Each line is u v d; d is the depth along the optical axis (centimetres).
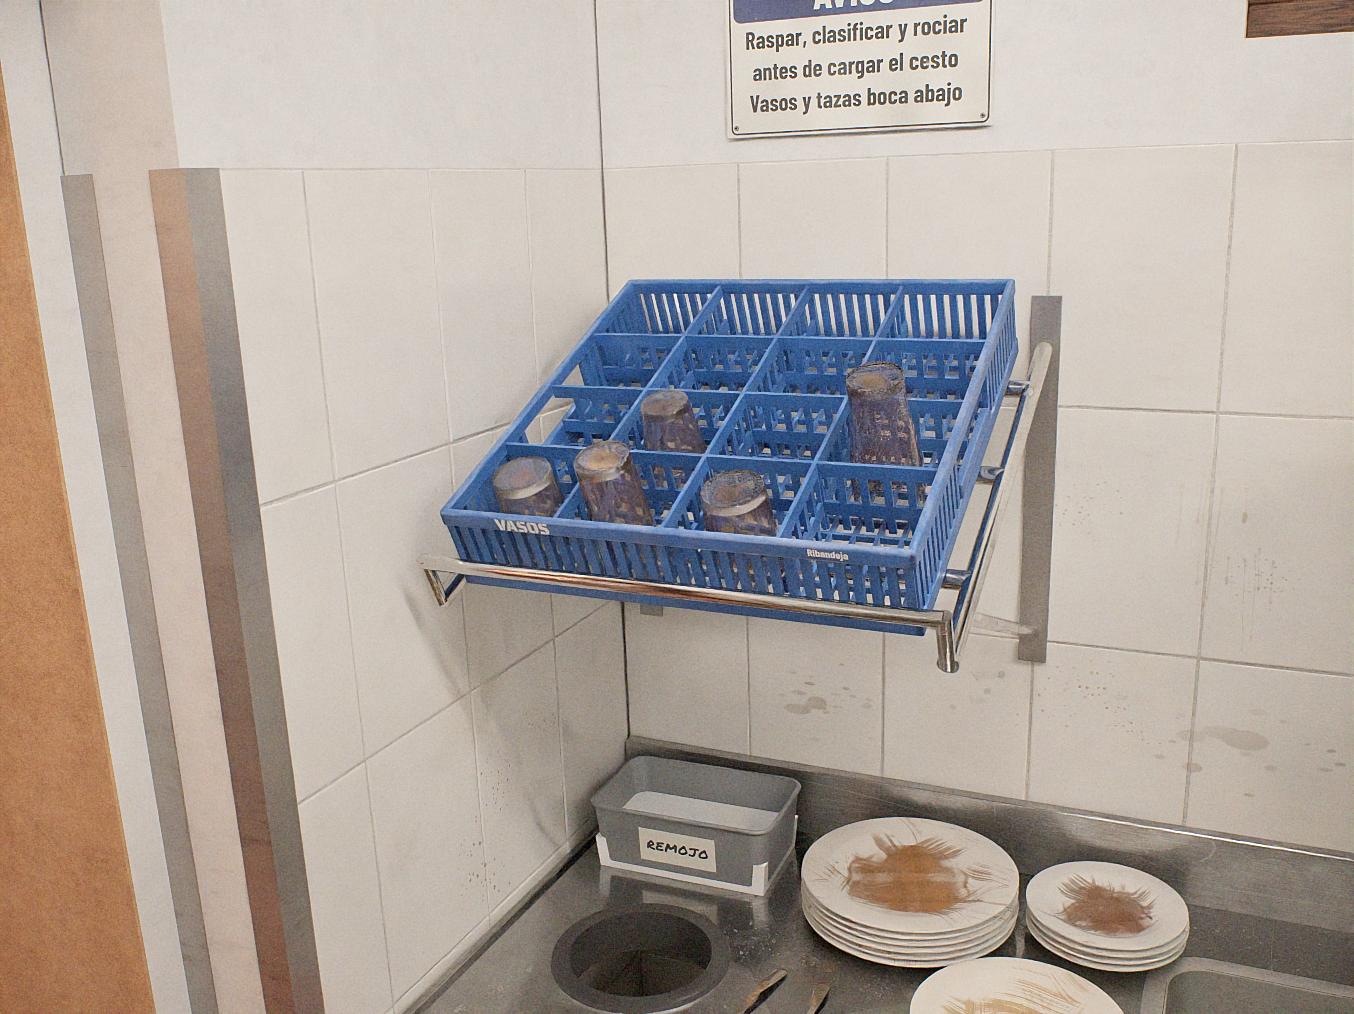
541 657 163.8
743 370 147.3
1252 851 151.8
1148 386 145.7
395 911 138.4
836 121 153.0
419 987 143.7
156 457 112.6
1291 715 148.0
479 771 152.2
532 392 156.6
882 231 154.5
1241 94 134.4
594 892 164.8
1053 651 158.6
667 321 163.2
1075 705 159.1
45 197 107.8
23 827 127.6
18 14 103.8
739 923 156.6
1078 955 142.8
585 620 174.3
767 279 153.4
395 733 135.9
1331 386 137.5
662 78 162.0
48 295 108.9
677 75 161.0
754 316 157.2
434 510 139.5
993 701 163.7
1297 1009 139.7
